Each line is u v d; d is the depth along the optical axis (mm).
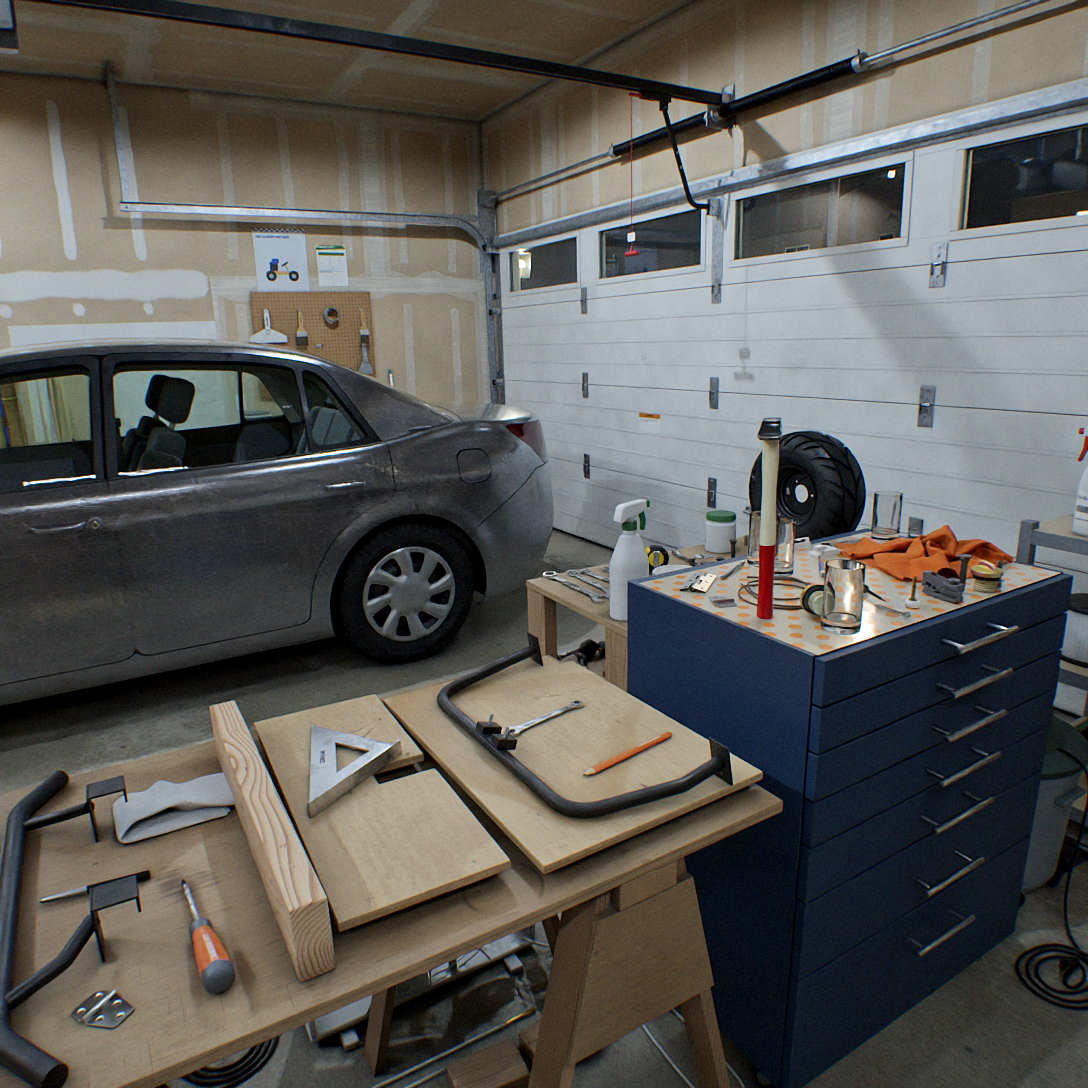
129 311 4954
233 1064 1485
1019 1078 1404
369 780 1066
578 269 4970
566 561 4932
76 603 2657
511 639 3662
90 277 4804
